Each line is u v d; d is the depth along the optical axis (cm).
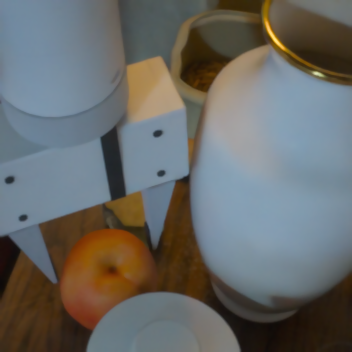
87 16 42.2
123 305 62.1
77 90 45.8
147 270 67.0
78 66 44.4
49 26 41.4
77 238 76.2
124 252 66.8
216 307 73.3
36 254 63.4
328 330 72.9
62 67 44.0
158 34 161.1
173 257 76.0
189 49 143.0
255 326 72.5
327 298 74.9
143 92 53.7
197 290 74.1
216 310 73.1
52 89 45.3
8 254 157.9
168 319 60.1
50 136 48.8
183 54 140.7
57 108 46.6
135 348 58.4
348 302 74.9
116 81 48.0
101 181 56.0
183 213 79.0
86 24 42.5
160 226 66.8
